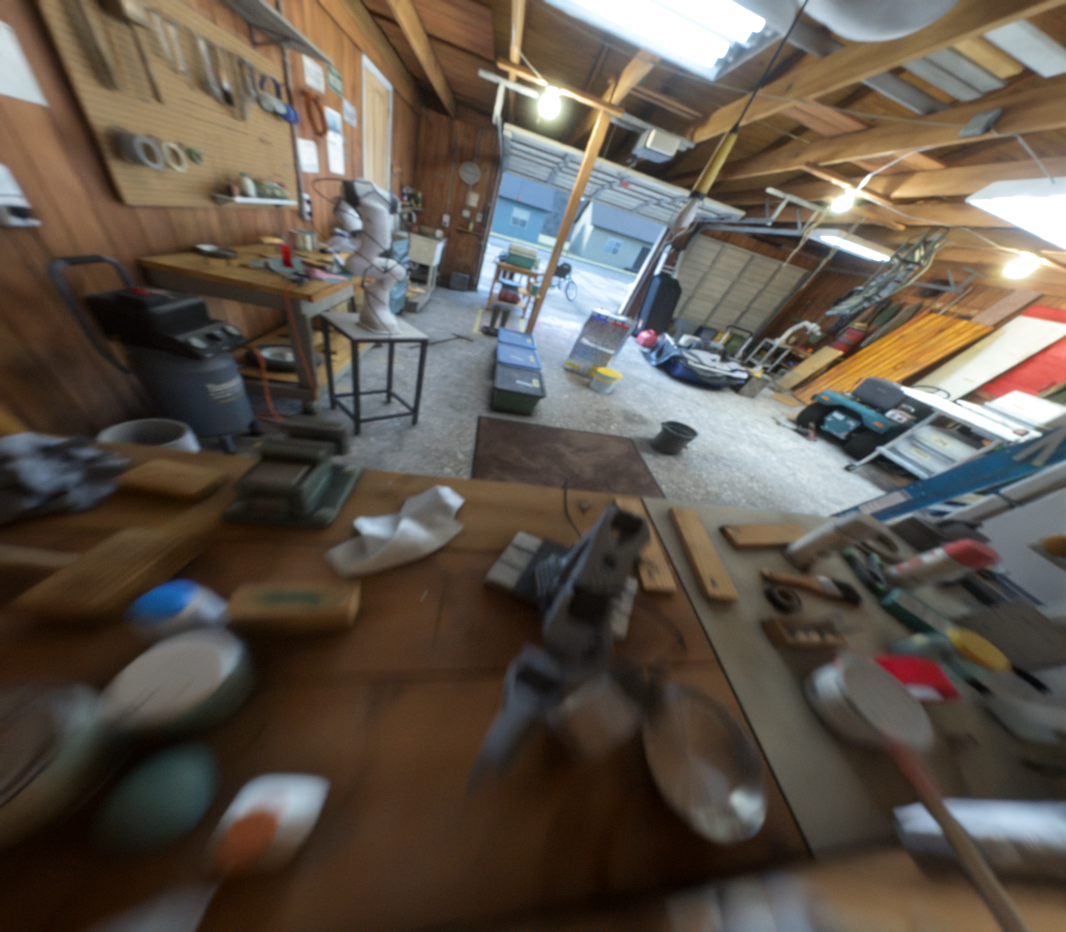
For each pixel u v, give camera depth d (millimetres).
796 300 7052
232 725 354
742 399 4872
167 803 274
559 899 314
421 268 5936
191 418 1479
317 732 366
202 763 306
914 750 511
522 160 4684
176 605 349
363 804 332
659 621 584
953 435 3062
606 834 357
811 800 426
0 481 478
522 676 280
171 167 1398
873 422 3655
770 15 1227
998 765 524
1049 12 2381
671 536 775
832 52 1733
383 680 418
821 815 416
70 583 378
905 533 1030
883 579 806
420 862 312
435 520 626
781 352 7029
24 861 265
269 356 2090
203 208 1688
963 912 256
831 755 476
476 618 510
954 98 3135
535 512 729
